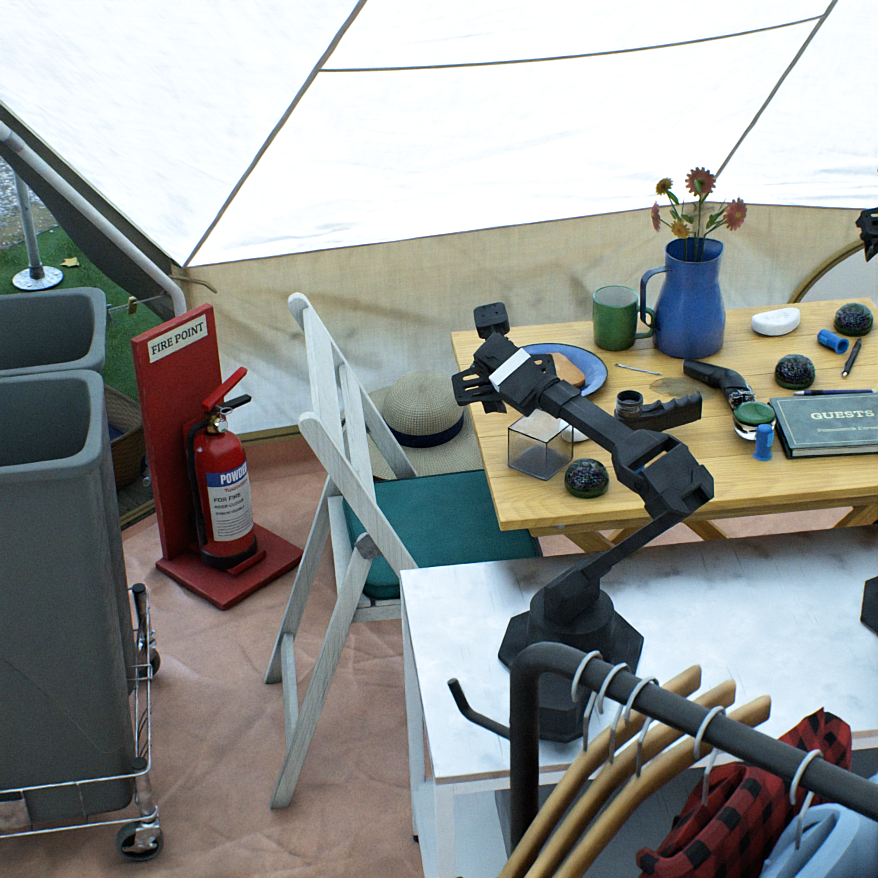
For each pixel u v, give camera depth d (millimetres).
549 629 2435
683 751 1398
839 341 3024
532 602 2487
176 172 3115
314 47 2442
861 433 2786
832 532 2751
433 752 2345
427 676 2477
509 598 2624
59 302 2923
